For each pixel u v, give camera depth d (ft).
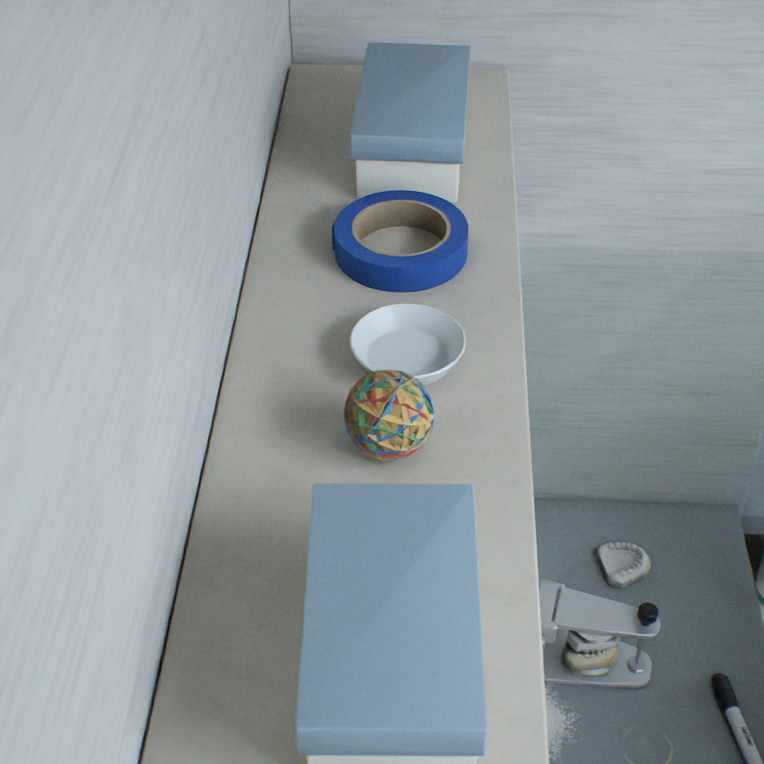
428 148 3.541
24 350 1.605
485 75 4.248
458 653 2.214
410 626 2.258
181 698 2.402
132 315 2.176
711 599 5.327
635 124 4.501
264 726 2.356
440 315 3.179
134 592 2.247
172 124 2.460
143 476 2.293
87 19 1.850
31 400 1.638
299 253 3.483
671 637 5.179
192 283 2.708
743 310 5.028
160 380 2.414
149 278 2.298
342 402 3.027
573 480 5.701
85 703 1.940
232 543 2.693
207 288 2.888
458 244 3.373
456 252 3.354
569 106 4.465
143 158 2.225
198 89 2.716
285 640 2.503
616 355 5.208
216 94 2.937
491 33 4.296
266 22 3.744
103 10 1.936
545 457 5.613
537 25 4.270
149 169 2.274
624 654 5.084
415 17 4.269
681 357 5.201
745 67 4.339
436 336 3.189
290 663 2.462
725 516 5.680
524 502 2.782
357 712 2.124
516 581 2.615
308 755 2.176
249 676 2.439
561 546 5.547
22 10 1.562
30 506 1.646
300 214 3.626
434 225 3.528
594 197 4.709
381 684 2.166
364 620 2.268
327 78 4.232
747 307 5.018
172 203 2.480
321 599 2.304
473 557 2.379
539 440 5.546
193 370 2.746
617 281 4.960
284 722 2.362
